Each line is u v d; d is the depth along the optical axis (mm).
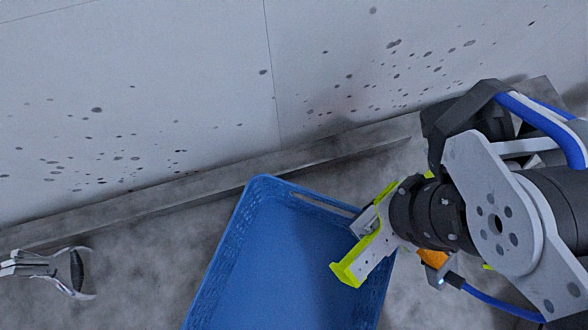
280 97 417
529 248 147
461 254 475
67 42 248
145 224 502
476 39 426
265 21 287
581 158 159
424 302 455
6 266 344
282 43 321
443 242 254
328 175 520
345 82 431
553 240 141
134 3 234
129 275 478
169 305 463
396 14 331
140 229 500
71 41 248
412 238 280
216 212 506
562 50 545
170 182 524
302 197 510
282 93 410
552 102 552
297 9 285
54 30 235
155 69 303
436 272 316
